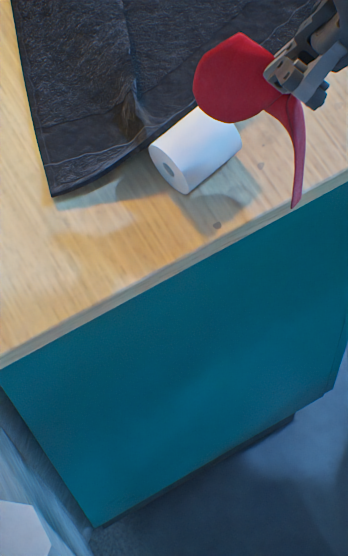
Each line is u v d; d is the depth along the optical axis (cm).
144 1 91.0
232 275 94.0
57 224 83.6
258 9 90.0
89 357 92.5
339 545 153.2
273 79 67.2
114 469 127.5
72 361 91.2
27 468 102.3
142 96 87.3
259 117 86.4
